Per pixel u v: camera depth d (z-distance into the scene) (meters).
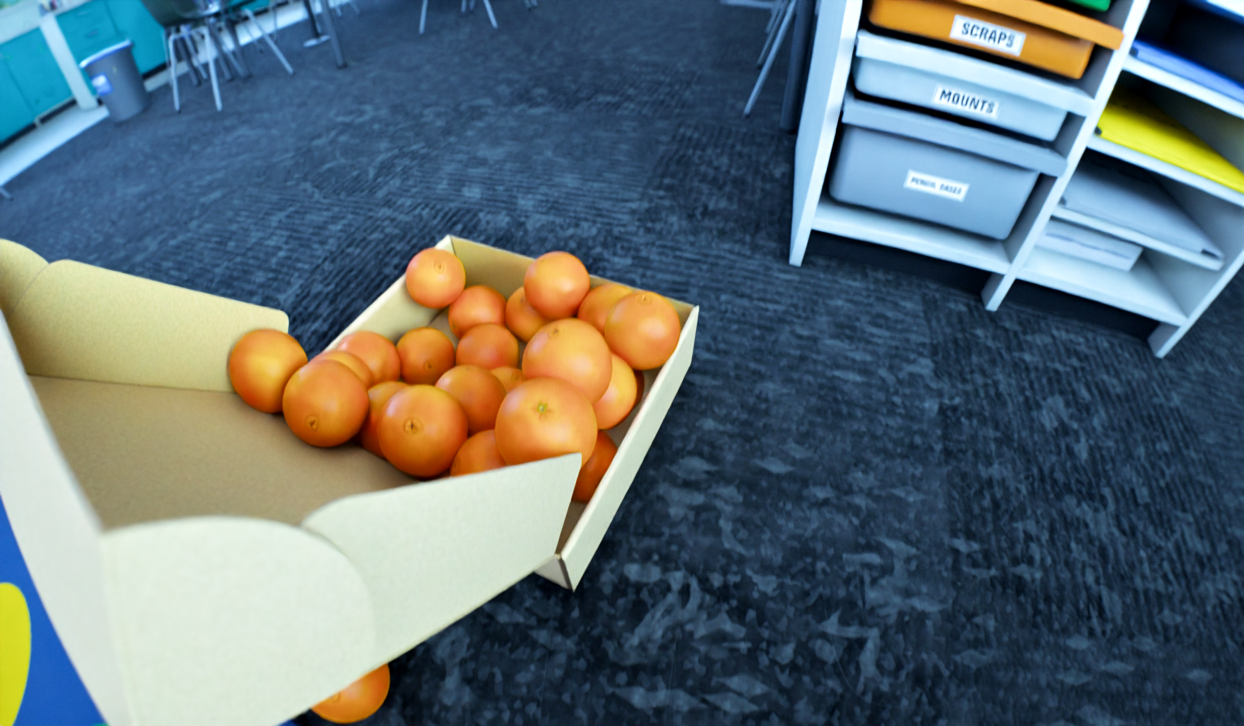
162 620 0.081
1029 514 0.433
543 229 0.835
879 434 0.527
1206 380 0.518
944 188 0.577
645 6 2.267
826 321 0.657
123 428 0.253
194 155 1.307
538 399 0.333
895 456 0.505
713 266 0.748
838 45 0.504
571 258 0.552
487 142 1.104
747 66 1.478
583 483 0.446
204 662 0.092
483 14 2.337
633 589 0.430
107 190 1.235
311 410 0.359
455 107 1.294
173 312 0.343
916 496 0.468
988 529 0.430
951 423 0.527
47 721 0.281
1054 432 0.499
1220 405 0.481
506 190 0.936
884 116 0.528
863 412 0.550
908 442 0.516
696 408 0.570
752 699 0.352
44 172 1.599
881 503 0.468
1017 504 0.443
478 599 0.253
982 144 0.497
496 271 0.673
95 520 0.070
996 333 0.624
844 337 0.635
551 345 0.384
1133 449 0.462
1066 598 0.361
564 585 0.431
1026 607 0.365
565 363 0.380
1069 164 0.469
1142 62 0.355
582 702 0.361
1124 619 0.329
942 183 0.573
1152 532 0.383
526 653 0.391
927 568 0.413
